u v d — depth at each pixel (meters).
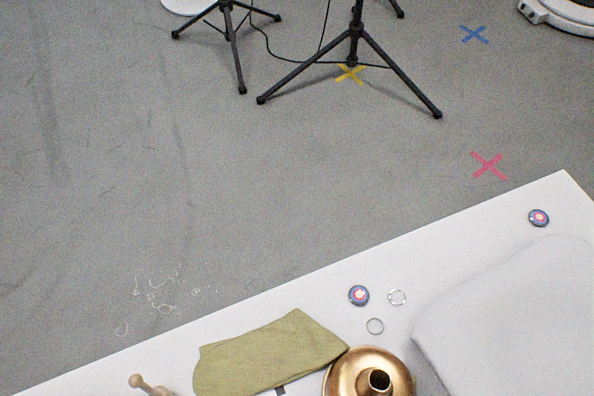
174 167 1.526
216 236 1.394
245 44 1.832
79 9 1.950
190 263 1.349
